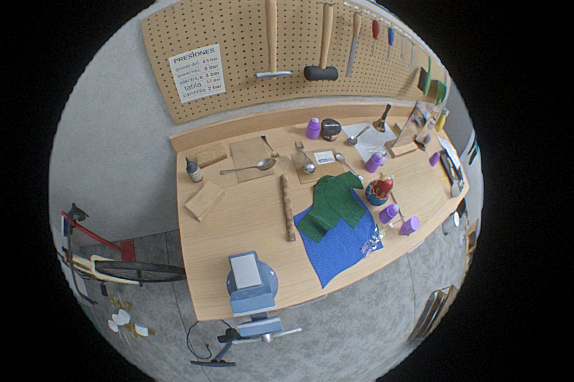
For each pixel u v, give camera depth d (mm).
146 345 952
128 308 1097
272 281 505
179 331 1108
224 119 687
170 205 1144
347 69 520
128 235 1395
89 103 338
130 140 606
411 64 440
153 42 301
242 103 630
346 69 556
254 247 570
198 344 1063
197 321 1163
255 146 729
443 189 625
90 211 881
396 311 1082
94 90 311
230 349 1059
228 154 723
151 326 1090
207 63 448
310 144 734
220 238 584
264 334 385
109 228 1180
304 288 508
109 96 386
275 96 635
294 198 636
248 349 1064
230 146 734
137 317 1109
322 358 978
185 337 1085
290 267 539
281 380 875
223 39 388
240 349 1063
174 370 839
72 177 552
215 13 292
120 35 180
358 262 531
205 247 571
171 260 1399
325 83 613
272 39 389
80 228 760
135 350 852
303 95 654
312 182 660
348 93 672
